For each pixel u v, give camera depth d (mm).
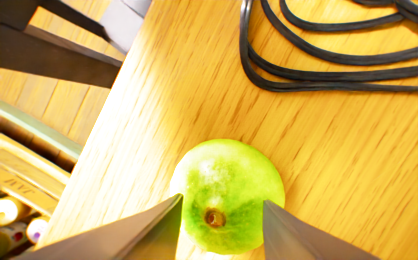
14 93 1112
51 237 175
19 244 716
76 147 1022
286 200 146
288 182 146
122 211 165
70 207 172
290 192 146
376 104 136
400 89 130
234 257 153
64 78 307
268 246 90
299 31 142
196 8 152
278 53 144
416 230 135
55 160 1089
